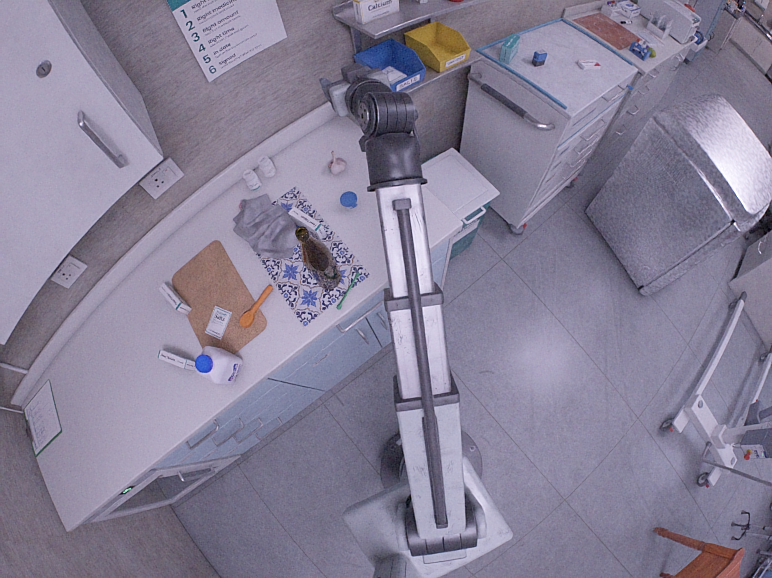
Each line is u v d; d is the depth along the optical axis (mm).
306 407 1661
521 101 1130
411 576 618
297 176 1032
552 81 1051
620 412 1536
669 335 1645
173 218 954
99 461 748
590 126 1232
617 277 1788
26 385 793
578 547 1302
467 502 609
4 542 294
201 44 613
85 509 681
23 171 291
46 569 411
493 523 704
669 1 1265
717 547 712
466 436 1530
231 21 614
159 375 843
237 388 825
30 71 201
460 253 1890
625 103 1446
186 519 1446
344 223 964
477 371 1676
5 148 237
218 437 1038
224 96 787
